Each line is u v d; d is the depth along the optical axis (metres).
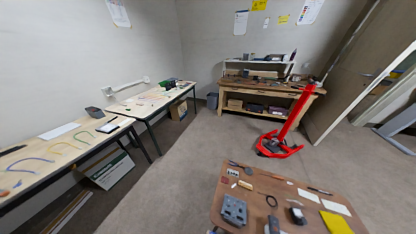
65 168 0.768
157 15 1.752
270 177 0.929
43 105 0.948
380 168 1.504
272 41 1.902
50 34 0.920
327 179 1.371
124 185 1.314
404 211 1.158
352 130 2.100
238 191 0.842
